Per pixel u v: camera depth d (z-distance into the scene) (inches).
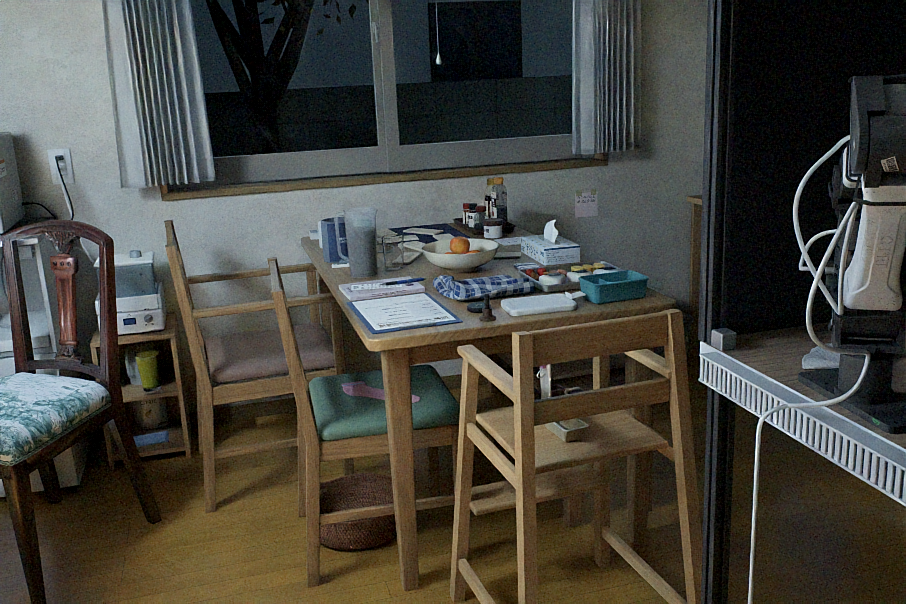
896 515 99.50
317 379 100.87
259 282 131.41
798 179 55.27
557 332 67.10
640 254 148.27
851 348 44.00
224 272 119.93
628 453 71.91
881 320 43.53
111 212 123.29
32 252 120.26
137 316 117.17
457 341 84.69
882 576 88.20
